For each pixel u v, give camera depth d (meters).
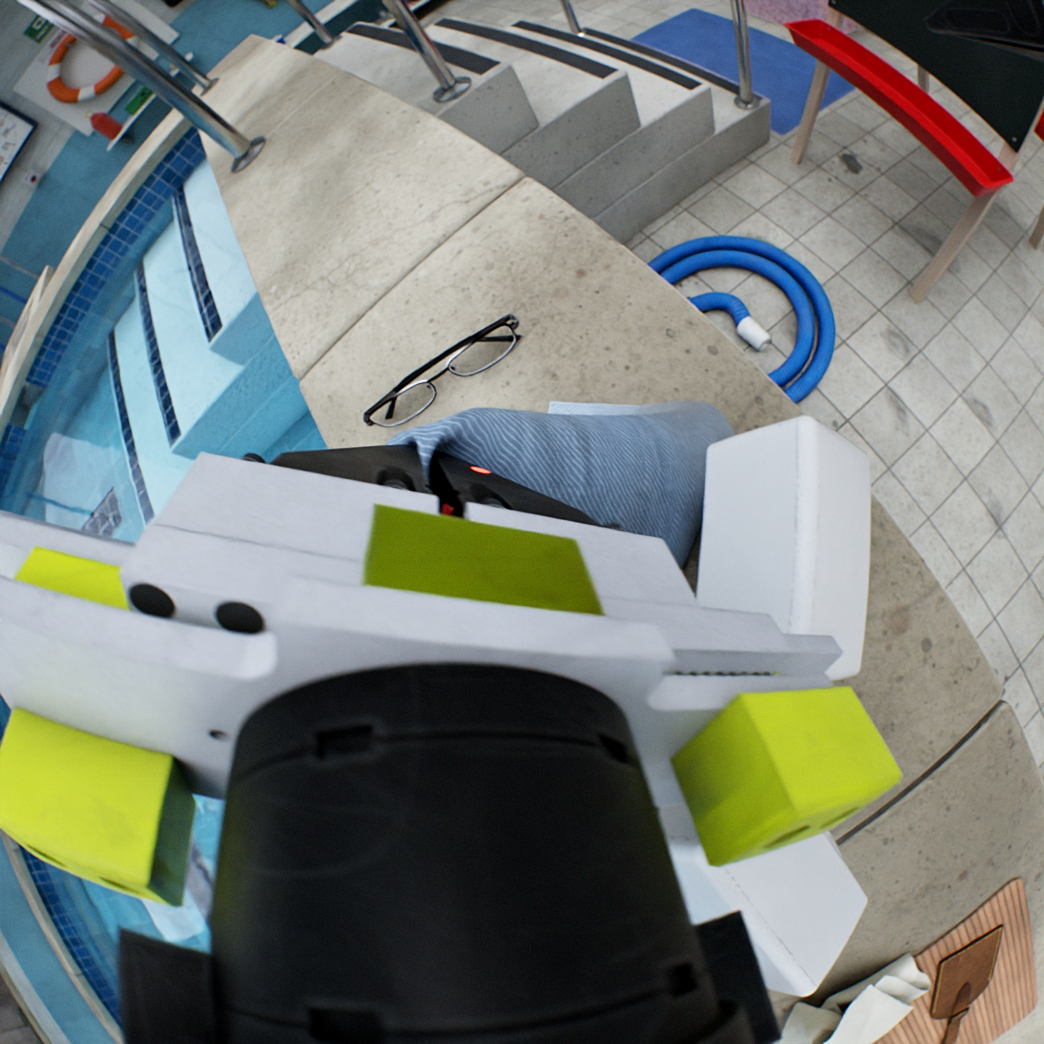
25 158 1.304
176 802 0.054
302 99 0.591
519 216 0.374
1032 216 0.794
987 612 0.800
